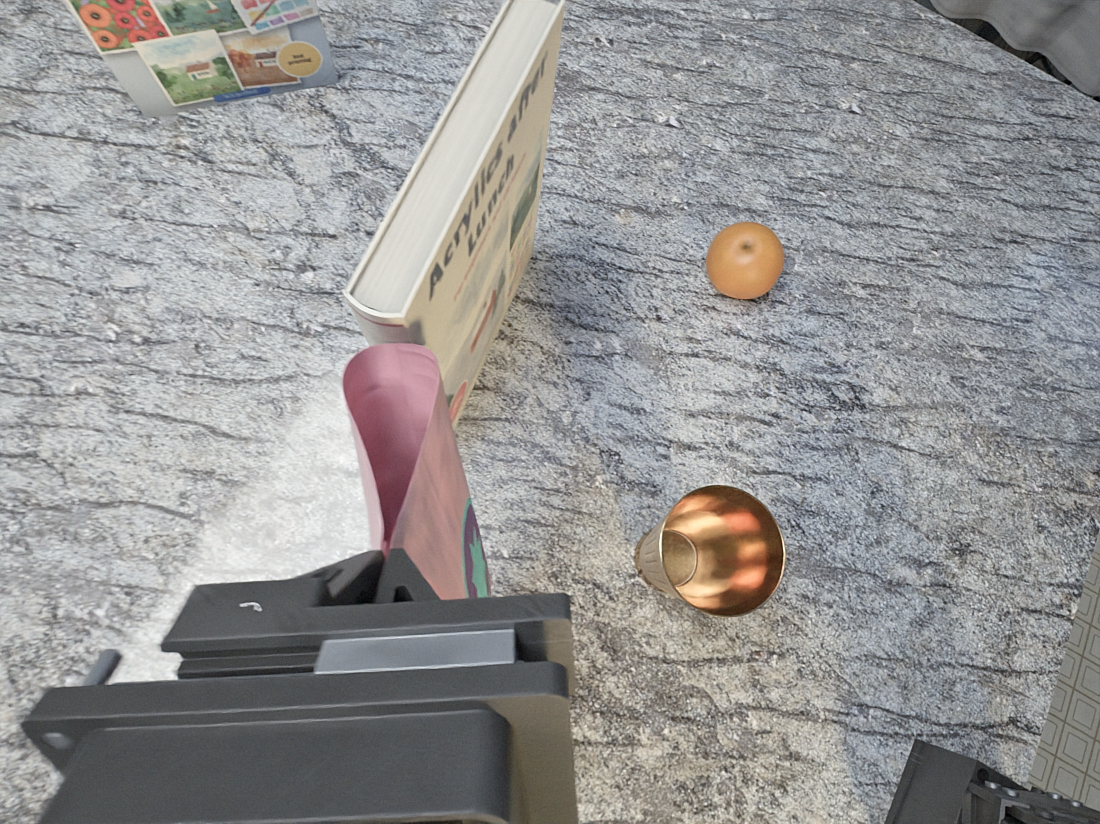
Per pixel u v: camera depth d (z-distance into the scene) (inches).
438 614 5.07
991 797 15.36
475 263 14.40
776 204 24.84
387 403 12.37
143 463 19.69
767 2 28.03
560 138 24.76
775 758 18.96
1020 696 20.18
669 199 24.42
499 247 16.46
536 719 4.54
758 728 19.16
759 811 18.49
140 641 18.23
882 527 21.40
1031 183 26.49
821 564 20.83
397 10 25.88
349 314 21.79
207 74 22.35
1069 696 52.31
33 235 21.53
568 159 24.51
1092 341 24.45
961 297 24.43
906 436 22.47
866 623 20.40
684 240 23.94
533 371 21.83
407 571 6.95
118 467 19.58
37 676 17.69
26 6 24.28
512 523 20.26
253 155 23.25
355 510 19.91
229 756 4.27
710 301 23.29
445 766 4.13
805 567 20.75
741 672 19.60
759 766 18.85
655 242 23.80
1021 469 22.54
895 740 19.43
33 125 22.77
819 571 20.75
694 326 22.93
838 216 24.97
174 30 20.41
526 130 14.21
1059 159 27.06
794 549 20.89
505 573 19.79
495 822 3.93
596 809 18.11
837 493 21.60
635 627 19.69
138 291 21.31
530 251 22.33
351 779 4.09
